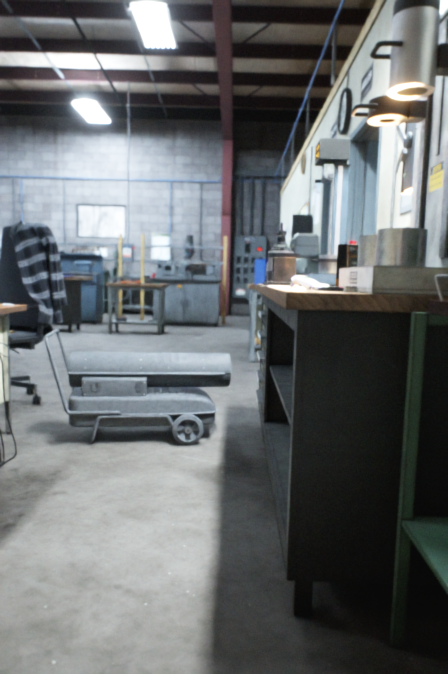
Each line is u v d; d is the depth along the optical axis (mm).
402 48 1328
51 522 1996
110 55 10054
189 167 12975
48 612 1466
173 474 2514
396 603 1345
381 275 1327
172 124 12858
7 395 3038
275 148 12909
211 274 10147
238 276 13080
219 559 1766
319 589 1610
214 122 12845
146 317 11954
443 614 1505
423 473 1418
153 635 1384
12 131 12907
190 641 1365
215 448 2914
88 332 8547
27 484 2348
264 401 2726
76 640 1357
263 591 1592
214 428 3300
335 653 1336
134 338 7903
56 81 11311
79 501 2187
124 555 1775
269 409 2756
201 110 12746
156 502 2198
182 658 1303
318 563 1450
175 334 8603
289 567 1452
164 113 12761
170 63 10298
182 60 10156
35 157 12975
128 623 1429
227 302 13045
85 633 1385
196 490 2333
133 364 2993
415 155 1697
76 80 10721
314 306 1327
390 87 1370
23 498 2201
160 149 12930
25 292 3877
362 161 4289
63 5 7572
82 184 13043
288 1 8097
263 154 12925
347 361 1383
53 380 4642
